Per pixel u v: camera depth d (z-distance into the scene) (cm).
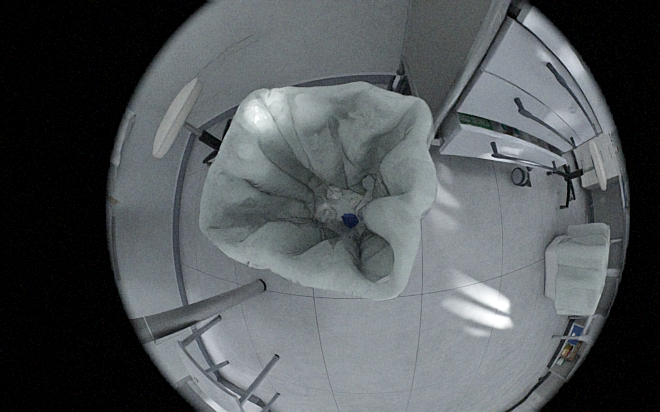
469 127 27.4
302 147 29.2
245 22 17.7
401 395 50.1
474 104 23.9
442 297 58.8
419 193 16.9
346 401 49.6
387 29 38.2
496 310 56.3
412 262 17.0
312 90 20.0
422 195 17.1
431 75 30.8
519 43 6.0
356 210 55.5
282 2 16.1
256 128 25.0
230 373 48.6
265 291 60.0
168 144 20.1
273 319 58.1
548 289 50.8
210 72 33.1
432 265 60.8
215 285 59.8
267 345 55.6
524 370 42.2
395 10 27.6
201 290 58.9
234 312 57.9
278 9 19.0
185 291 58.1
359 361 55.0
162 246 45.0
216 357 50.5
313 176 55.4
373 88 19.2
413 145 18.1
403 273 16.3
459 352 53.8
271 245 17.6
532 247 59.8
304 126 23.7
